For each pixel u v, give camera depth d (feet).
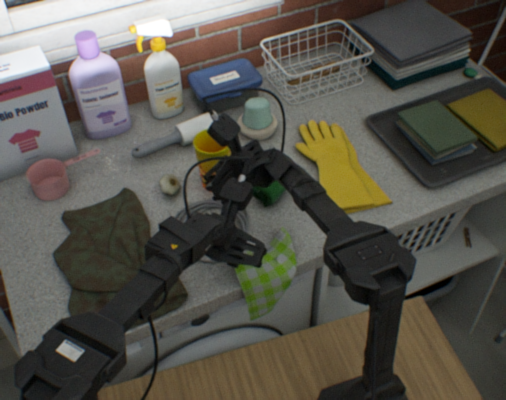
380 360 3.042
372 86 5.304
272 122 4.855
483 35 6.590
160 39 4.597
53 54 4.601
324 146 4.722
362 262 2.755
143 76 5.052
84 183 4.562
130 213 4.250
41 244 4.176
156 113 5.000
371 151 4.752
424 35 5.227
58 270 4.027
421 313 4.239
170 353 4.607
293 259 4.032
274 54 5.503
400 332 4.141
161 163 4.695
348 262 2.760
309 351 4.055
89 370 2.410
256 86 5.015
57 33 4.504
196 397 3.851
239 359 4.023
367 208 4.341
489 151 4.725
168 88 4.848
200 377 3.942
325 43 5.681
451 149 4.524
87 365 2.426
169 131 4.943
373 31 5.282
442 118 4.723
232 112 5.093
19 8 4.361
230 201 3.474
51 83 4.248
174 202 4.420
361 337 4.120
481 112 4.927
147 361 4.485
